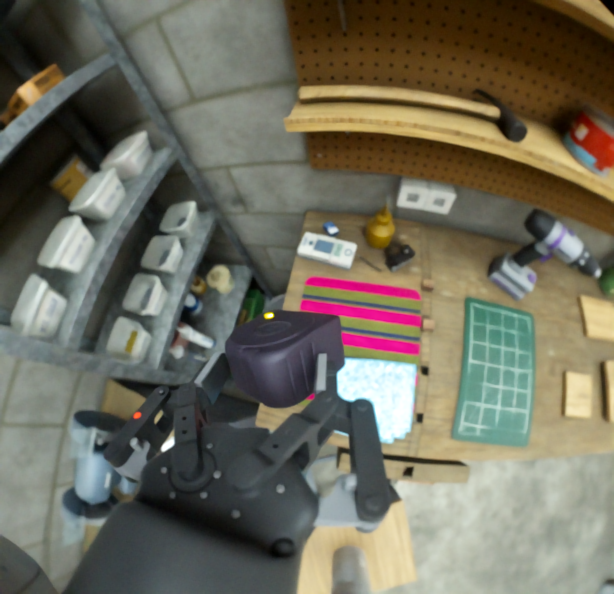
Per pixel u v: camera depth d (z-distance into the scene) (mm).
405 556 363
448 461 400
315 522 64
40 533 310
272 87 354
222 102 396
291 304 581
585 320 367
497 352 427
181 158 511
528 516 674
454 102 208
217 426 103
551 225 276
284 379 135
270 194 669
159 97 379
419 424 420
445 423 406
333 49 238
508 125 178
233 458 85
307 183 597
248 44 269
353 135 389
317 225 659
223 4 195
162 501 65
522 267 399
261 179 615
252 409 1093
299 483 73
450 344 467
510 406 374
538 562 483
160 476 75
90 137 450
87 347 608
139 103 390
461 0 107
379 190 554
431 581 682
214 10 205
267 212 759
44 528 332
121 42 237
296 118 251
